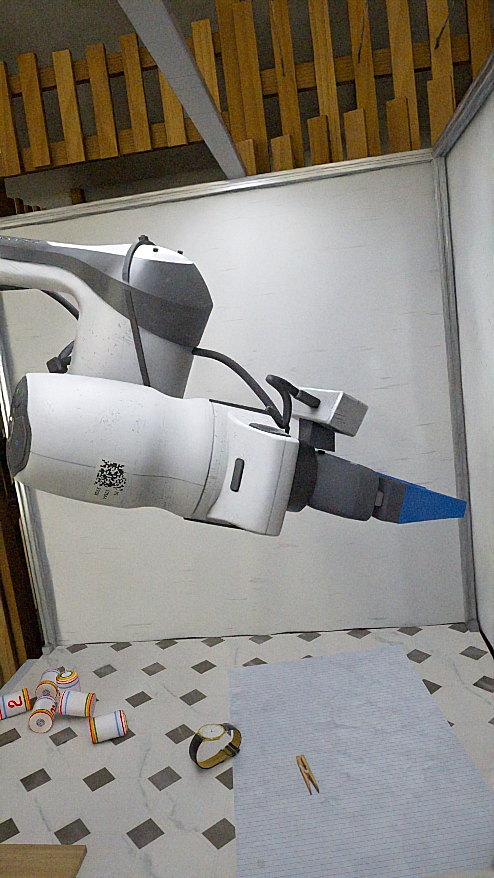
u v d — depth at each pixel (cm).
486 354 95.4
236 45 147.7
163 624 132.5
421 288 114.1
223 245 117.4
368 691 104.6
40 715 103.4
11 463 39.7
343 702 102.4
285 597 128.3
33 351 125.5
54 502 130.5
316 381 119.5
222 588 129.3
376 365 117.8
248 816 80.0
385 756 88.1
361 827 75.8
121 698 111.8
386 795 80.6
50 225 121.0
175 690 112.4
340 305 116.8
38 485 39.7
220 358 47.1
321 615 127.4
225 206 116.0
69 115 155.5
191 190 114.5
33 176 320.3
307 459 44.6
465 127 93.3
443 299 113.0
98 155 158.2
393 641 120.2
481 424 104.4
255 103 149.2
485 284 92.1
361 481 42.3
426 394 117.2
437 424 118.0
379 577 124.8
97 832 80.2
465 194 98.5
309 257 115.8
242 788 85.2
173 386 47.6
